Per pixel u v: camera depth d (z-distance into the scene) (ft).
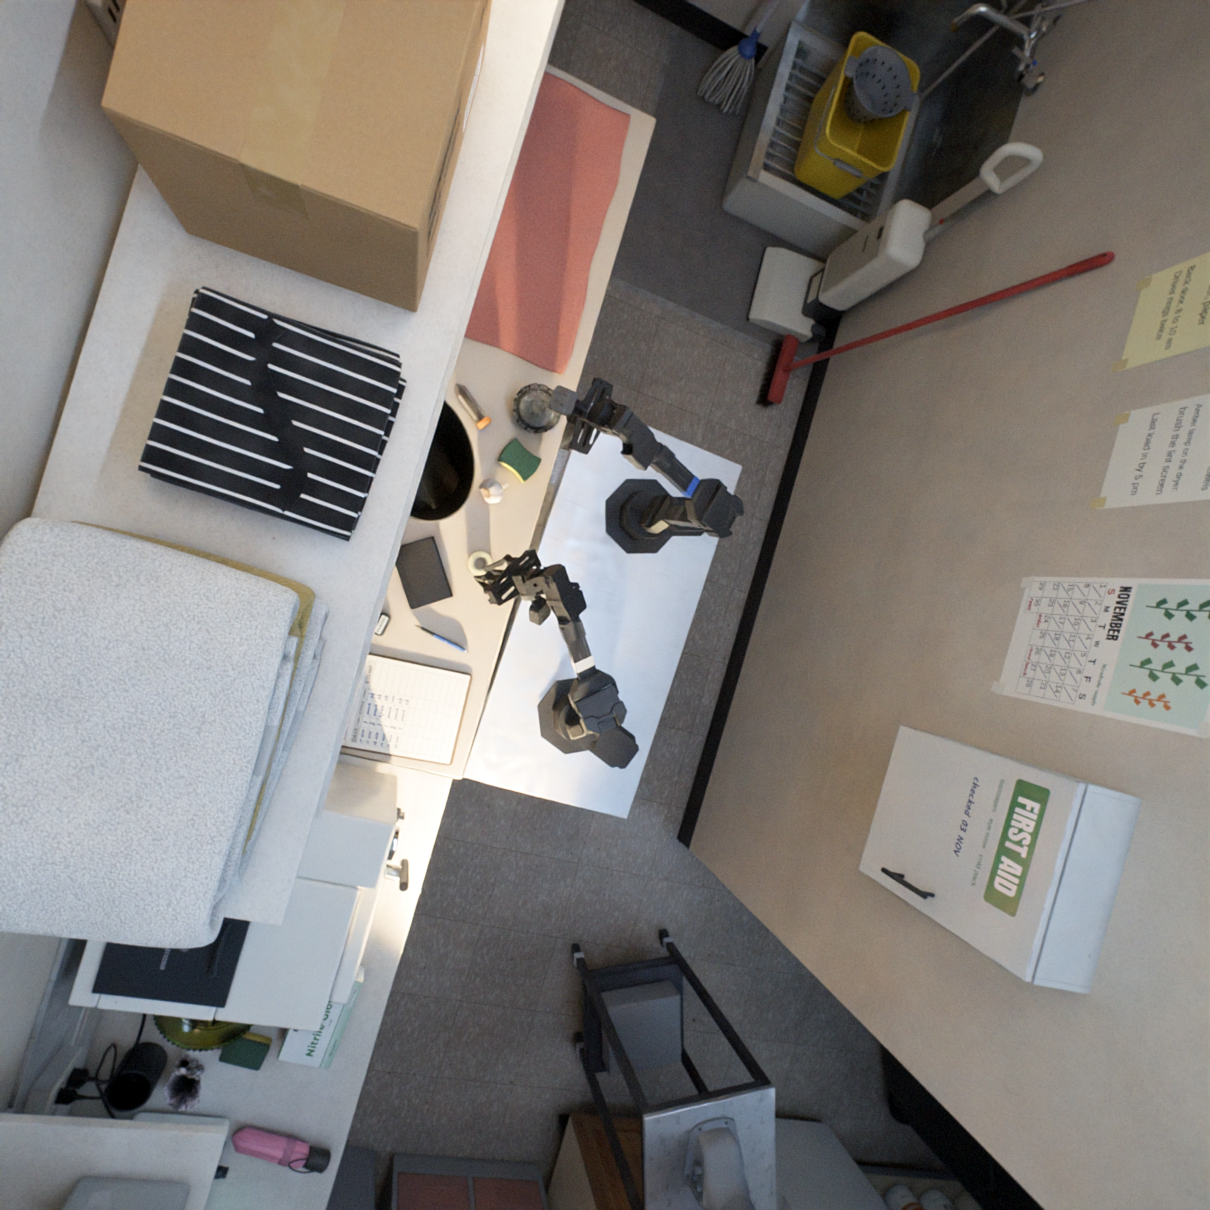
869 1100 10.234
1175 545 4.224
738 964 9.541
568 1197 8.094
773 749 7.729
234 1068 5.158
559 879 8.813
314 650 2.351
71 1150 3.440
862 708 6.519
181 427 2.127
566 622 4.479
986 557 5.605
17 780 1.716
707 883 9.349
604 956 9.028
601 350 8.576
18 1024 3.621
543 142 5.320
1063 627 4.771
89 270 2.260
